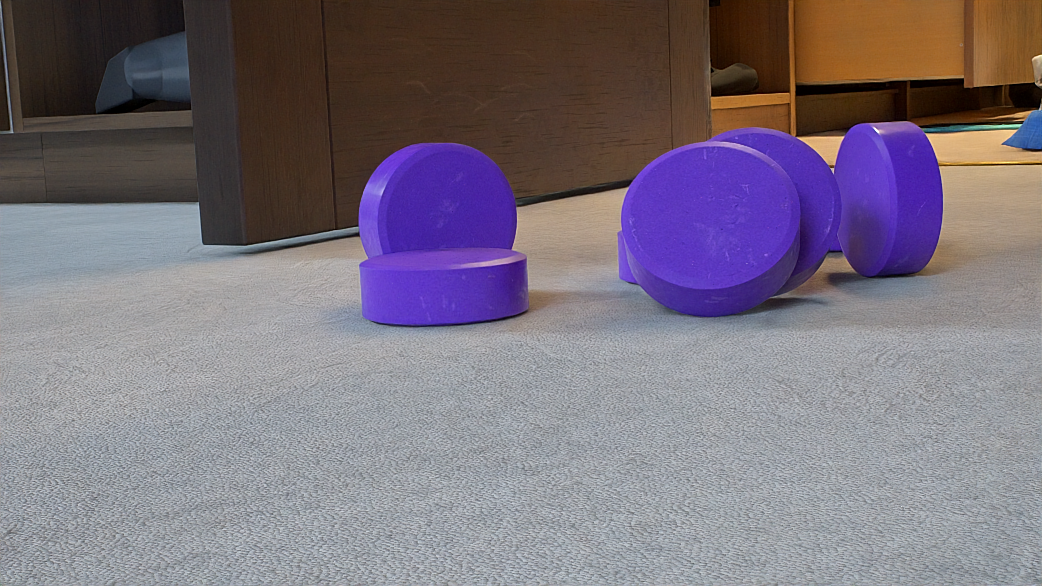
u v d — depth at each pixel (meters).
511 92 1.364
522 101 1.384
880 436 0.432
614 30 1.557
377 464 0.425
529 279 0.838
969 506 0.358
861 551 0.327
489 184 0.774
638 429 0.455
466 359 0.590
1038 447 0.411
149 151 1.709
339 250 1.054
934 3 2.701
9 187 1.831
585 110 1.502
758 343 0.597
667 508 0.367
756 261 0.650
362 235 0.766
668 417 0.469
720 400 0.491
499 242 0.780
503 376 0.551
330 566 0.333
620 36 1.570
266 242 1.142
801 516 0.356
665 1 1.673
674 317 0.675
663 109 1.678
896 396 0.485
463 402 0.507
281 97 1.065
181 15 1.983
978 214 1.108
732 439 0.436
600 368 0.558
